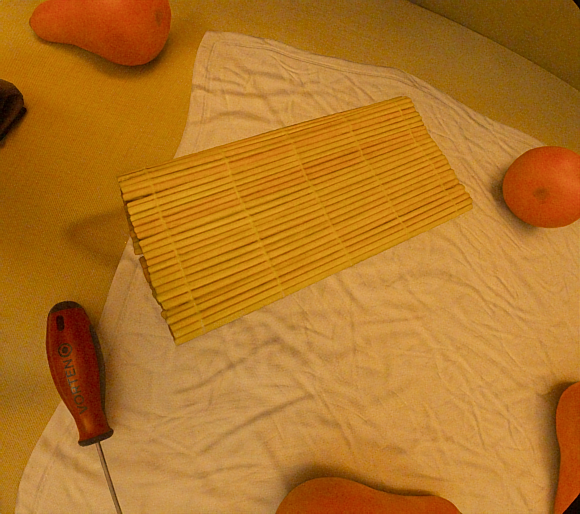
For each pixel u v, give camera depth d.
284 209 0.227
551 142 0.322
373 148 0.255
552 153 0.226
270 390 0.196
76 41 0.225
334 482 0.153
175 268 0.198
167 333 0.195
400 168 0.253
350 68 0.292
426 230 0.241
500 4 0.338
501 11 0.345
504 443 0.211
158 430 0.177
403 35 0.326
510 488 0.202
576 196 0.217
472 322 0.236
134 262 0.204
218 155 0.227
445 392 0.215
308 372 0.203
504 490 0.201
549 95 0.351
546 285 0.260
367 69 0.296
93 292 0.195
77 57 0.245
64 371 0.156
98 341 0.175
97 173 0.219
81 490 0.160
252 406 0.192
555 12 0.316
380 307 0.226
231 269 0.204
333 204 0.233
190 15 0.280
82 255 0.201
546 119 0.334
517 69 0.353
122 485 0.165
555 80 0.367
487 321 0.238
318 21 0.308
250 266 0.208
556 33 0.340
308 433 0.192
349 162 0.249
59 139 0.221
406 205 0.244
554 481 0.208
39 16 0.219
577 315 0.257
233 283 0.203
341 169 0.246
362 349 0.214
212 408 0.187
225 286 0.201
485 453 0.207
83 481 0.162
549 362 0.237
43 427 0.167
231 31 0.282
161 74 0.254
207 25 0.280
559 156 0.222
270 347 0.204
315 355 0.207
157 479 0.170
